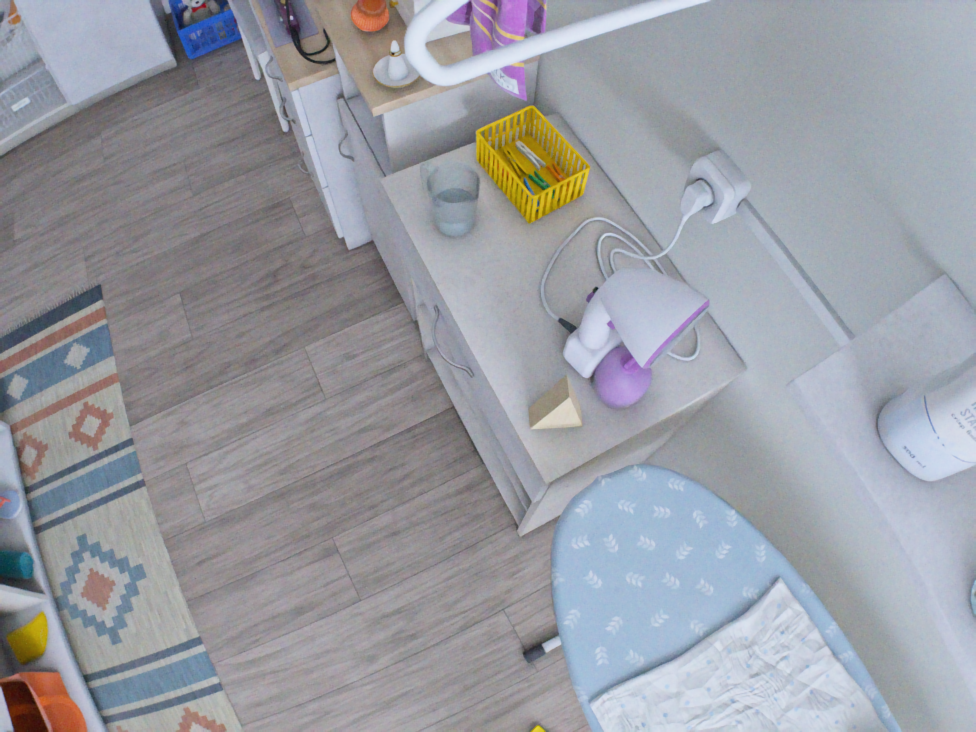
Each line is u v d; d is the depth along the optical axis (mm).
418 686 1449
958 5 425
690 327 736
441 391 1839
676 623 751
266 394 1801
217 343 1868
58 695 1096
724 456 1171
